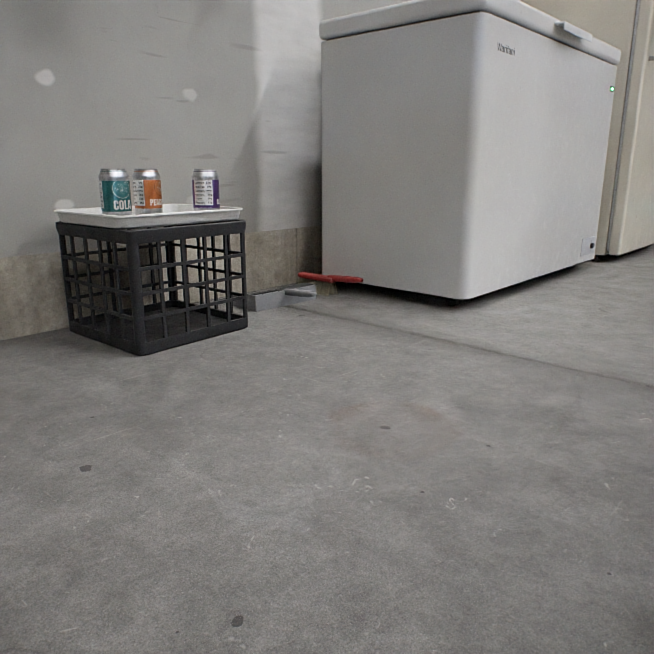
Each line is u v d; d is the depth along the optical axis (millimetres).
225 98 1776
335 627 531
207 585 584
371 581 590
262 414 991
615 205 2523
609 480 783
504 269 1824
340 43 1785
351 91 1792
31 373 1187
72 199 1484
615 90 2436
